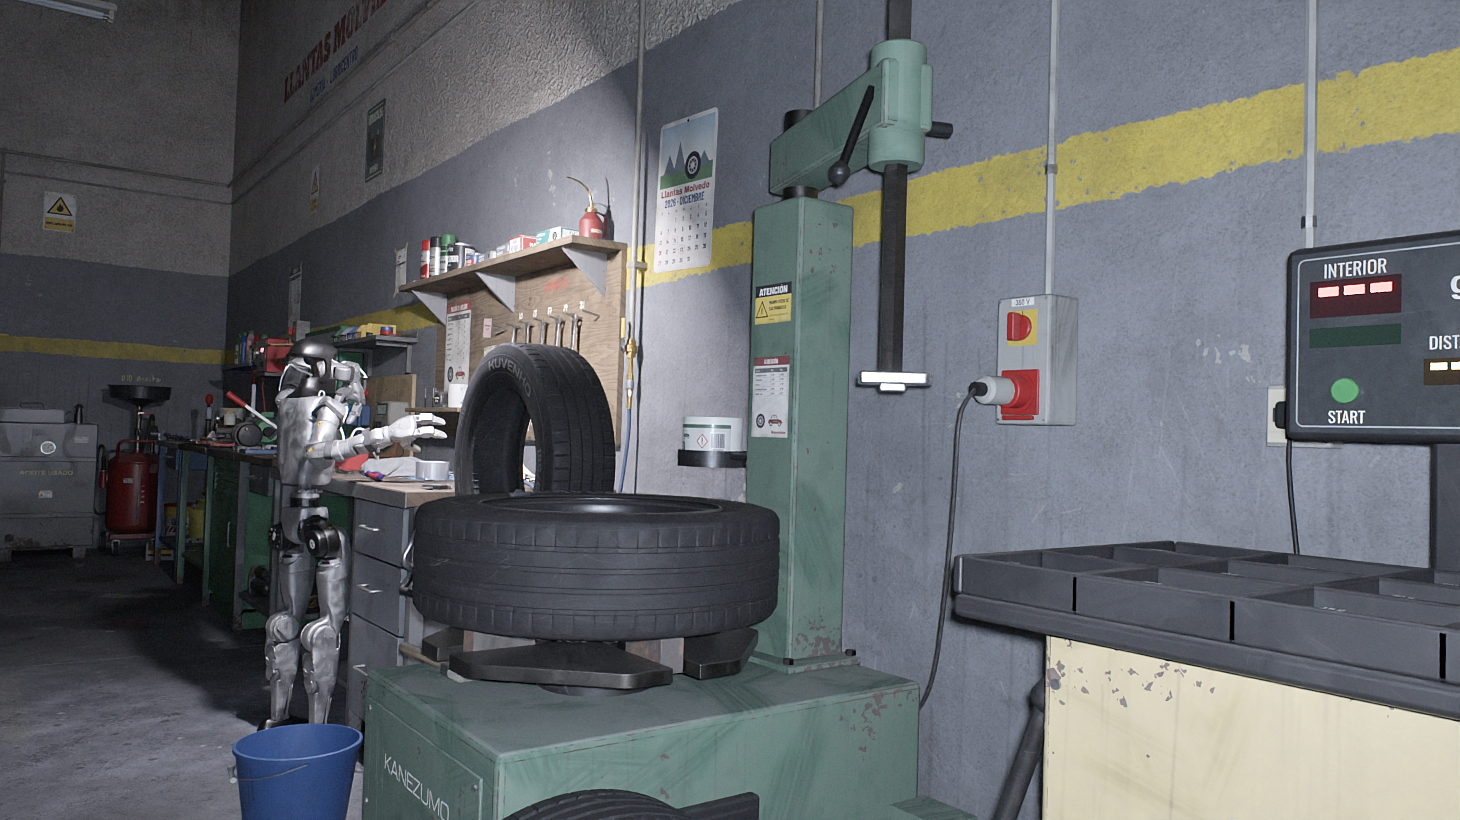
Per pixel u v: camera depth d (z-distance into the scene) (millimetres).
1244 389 1635
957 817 1684
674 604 1451
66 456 7300
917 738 1780
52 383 7784
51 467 7246
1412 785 780
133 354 8107
